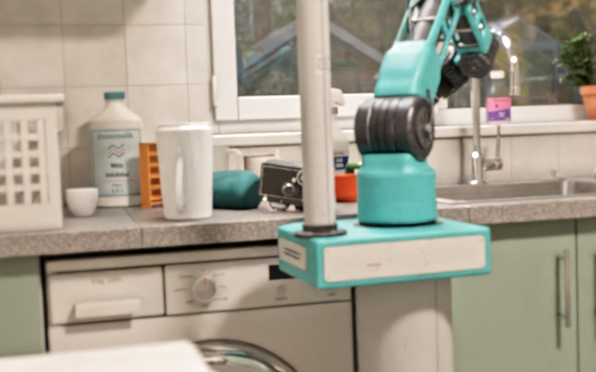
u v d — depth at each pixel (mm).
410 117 1591
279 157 2321
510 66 2249
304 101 1513
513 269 1985
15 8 2229
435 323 1597
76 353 969
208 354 1790
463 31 1946
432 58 1702
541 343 2014
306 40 1502
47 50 2254
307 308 1883
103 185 2163
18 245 1668
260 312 1857
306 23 1500
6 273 1703
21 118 1699
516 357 1999
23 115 1700
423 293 1584
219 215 1893
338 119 2619
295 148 2438
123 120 2157
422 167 1637
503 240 1975
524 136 2618
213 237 1763
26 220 1712
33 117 1705
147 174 2108
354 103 2606
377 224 1621
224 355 1797
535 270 2000
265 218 1799
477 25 1934
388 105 1625
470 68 2014
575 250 2024
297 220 1807
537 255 1999
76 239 1695
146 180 2111
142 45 2315
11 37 2230
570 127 2641
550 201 1956
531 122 2785
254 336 1856
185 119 2355
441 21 1749
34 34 2244
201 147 1824
